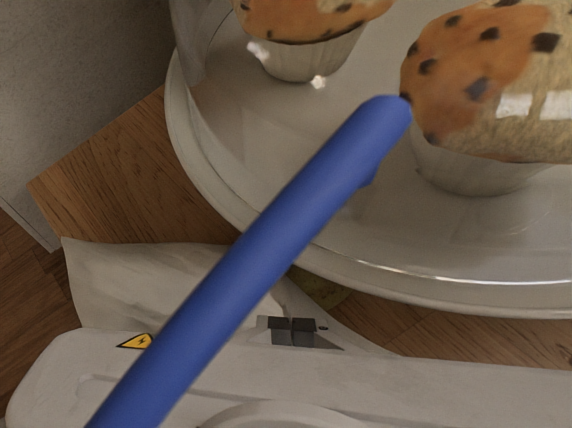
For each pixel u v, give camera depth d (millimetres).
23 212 1070
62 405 138
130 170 389
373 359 140
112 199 381
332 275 180
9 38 728
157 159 383
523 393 115
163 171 375
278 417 102
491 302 159
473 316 246
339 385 129
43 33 752
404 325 256
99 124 979
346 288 245
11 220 1525
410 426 112
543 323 233
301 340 184
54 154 978
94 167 406
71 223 385
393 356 141
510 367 127
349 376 133
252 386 135
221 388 136
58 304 1292
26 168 966
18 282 1386
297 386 132
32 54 771
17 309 1338
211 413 128
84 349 174
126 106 980
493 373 125
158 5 827
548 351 227
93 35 804
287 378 136
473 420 108
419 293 168
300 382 133
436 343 246
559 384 117
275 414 102
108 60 862
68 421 130
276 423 102
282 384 134
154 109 413
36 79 812
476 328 243
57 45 782
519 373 123
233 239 321
